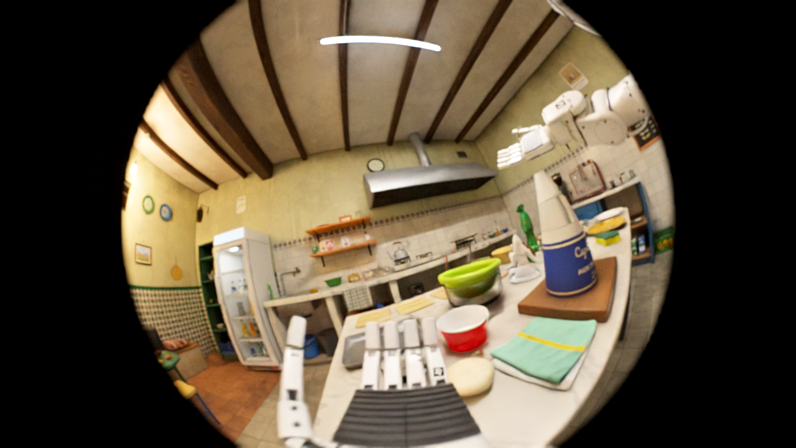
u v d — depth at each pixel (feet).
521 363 0.379
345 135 6.992
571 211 0.610
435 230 8.041
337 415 0.351
